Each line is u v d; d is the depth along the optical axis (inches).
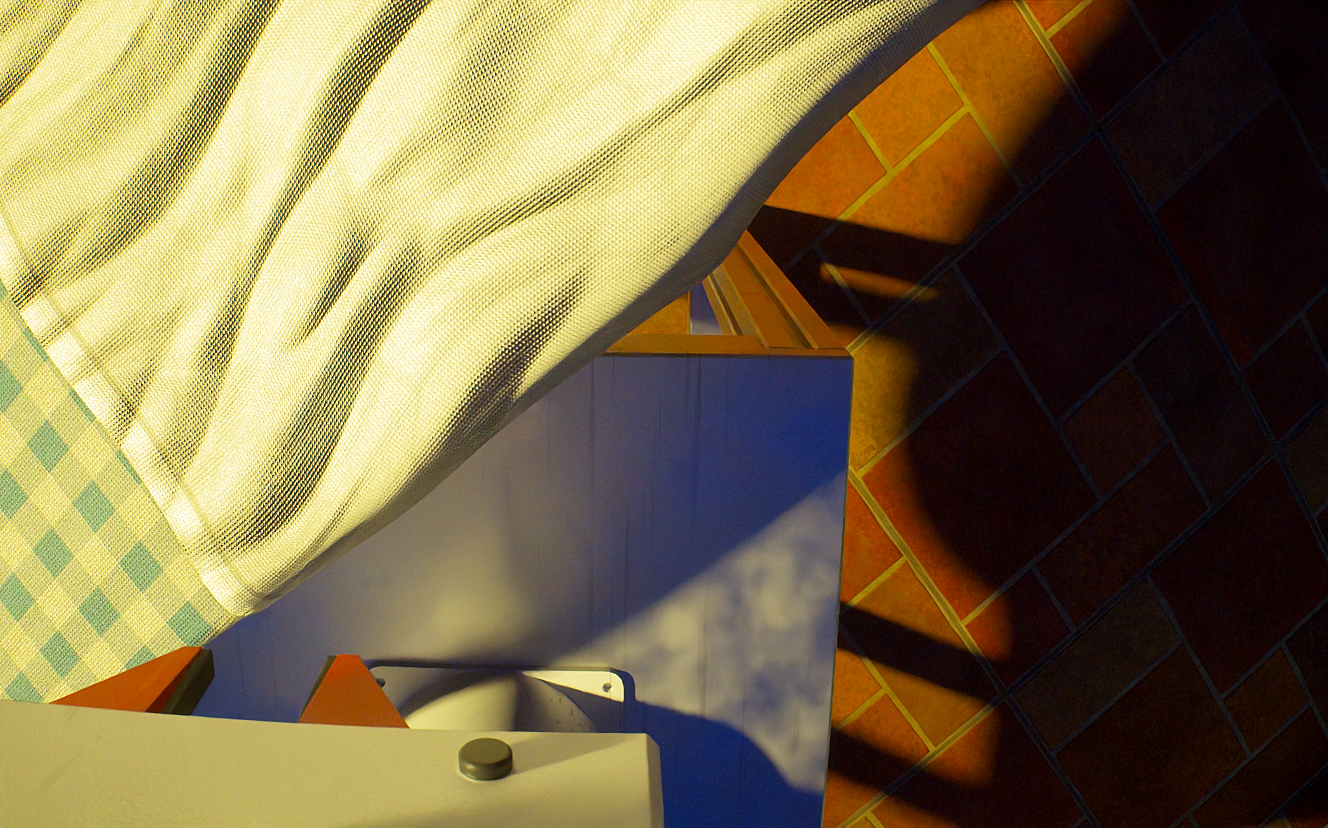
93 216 14.32
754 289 28.01
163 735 5.00
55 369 14.85
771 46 13.83
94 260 14.45
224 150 14.22
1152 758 57.77
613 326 15.19
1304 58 49.66
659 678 22.78
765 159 14.55
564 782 4.86
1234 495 54.57
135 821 4.35
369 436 14.91
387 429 14.89
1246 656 56.66
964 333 52.19
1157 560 55.24
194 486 15.18
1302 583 55.86
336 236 14.52
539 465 21.71
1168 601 55.69
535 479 21.77
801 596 22.49
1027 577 55.04
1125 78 49.74
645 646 22.62
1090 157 50.52
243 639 22.33
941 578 54.86
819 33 13.79
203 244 14.48
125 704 6.57
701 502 21.99
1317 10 49.14
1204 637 56.26
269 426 15.02
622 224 14.39
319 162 14.31
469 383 14.83
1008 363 52.58
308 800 4.62
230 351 14.81
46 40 13.76
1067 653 56.08
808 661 22.82
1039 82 49.70
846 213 50.83
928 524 54.21
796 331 24.47
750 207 15.09
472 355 14.70
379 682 22.59
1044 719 56.88
